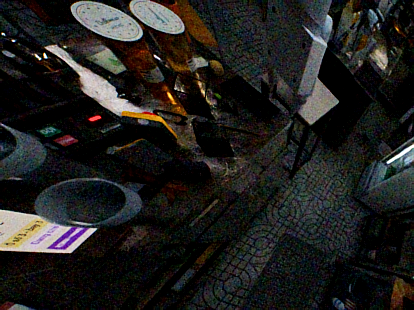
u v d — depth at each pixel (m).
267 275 1.192
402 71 2.295
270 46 0.238
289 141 1.581
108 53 0.381
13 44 0.282
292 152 1.608
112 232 0.309
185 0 0.968
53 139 0.290
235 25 1.659
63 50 0.335
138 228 0.333
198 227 0.473
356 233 1.768
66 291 0.270
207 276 1.011
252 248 1.187
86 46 0.364
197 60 0.493
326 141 1.909
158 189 0.350
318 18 0.199
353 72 1.140
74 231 0.263
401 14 2.010
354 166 2.058
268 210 1.325
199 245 0.705
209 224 0.533
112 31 0.280
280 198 1.409
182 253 0.660
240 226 0.974
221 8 1.623
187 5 0.966
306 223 1.477
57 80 0.300
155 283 0.608
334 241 1.587
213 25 0.920
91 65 0.360
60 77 0.303
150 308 0.587
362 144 2.282
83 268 0.285
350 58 1.164
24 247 0.225
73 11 0.260
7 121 0.259
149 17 0.318
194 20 0.964
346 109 1.356
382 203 1.668
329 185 1.749
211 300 0.991
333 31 1.023
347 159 2.023
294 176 1.545
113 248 0.309
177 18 0.347
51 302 0.260
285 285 1.236
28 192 0.276
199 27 0.969
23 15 0.896
